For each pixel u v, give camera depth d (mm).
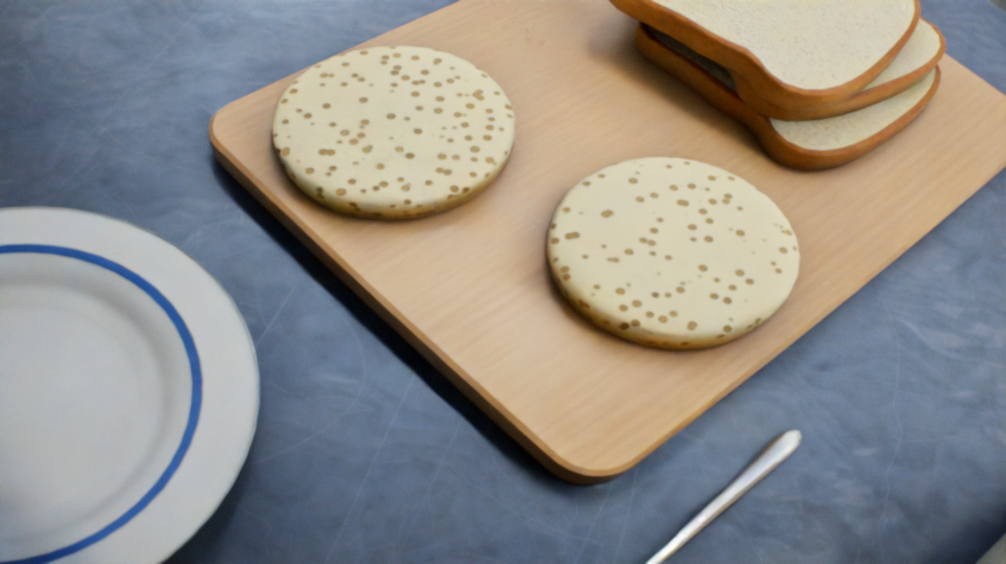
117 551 265
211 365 303
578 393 314
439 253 337
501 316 326
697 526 305
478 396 315
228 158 350
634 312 316
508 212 351
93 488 286
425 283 330
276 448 308
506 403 309
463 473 312
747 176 375
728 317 318
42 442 293
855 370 353
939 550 316
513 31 403
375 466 309
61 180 353
